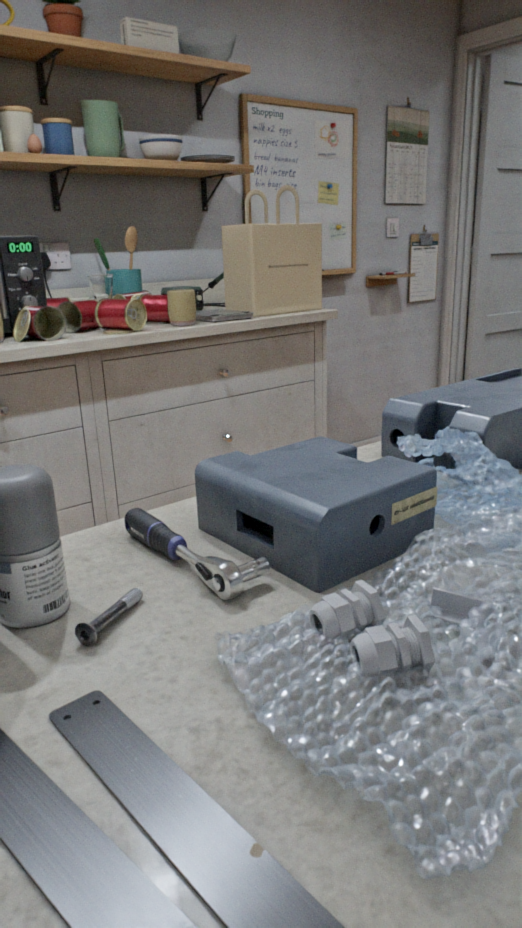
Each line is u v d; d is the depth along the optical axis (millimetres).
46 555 398
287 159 2715
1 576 393
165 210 2443
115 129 2098
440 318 3602
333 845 251
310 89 2722
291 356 2226
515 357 3899
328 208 2912
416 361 3558
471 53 3172
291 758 294
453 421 618
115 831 261
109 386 1834
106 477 1893
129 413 1892
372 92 2933
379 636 333
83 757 297
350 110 2852
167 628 399
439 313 3587
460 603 386
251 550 483
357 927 221
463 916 223
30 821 264
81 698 336
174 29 2159
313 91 2734
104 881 237
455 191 3372
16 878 243
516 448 632
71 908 228
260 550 474
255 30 2504
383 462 504
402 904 228
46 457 1767
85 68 2149
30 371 1692
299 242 2149
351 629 362
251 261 2053
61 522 1838
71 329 1888
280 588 440
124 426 1892
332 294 3063
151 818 263
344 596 374
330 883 236
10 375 1657
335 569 437
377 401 3434
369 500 443
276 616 407
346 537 437
